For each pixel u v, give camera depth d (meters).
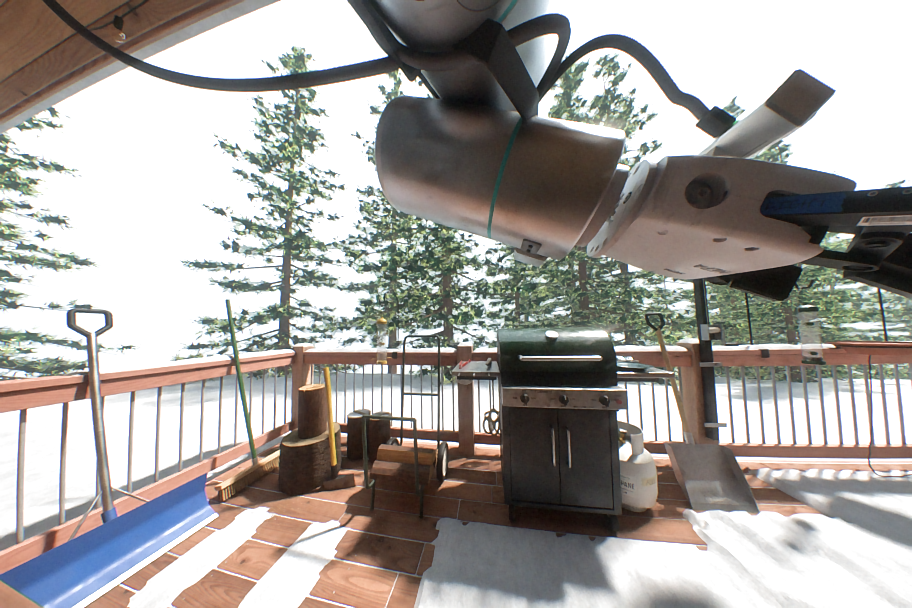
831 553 0.790
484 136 0.137
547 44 0.138
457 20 0.087
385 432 1.649
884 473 1.175
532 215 0.146
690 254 0.137
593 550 0.905
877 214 0.081
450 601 0.735
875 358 1.295
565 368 1.069
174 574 0.803
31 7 0.722
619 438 1.212
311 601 0.745
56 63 0.874
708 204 0.119
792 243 0.102
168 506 0.981
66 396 0.853
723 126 0.130
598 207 0.141
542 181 0.133
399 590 0.786
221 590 0.765
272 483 1.373
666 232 0.127
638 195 0.128
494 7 0.087
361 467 1.551
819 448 1.316
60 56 0.854
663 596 0.720
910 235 0.099
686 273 0.168
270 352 1.805
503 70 0.103
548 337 1.135
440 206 0.173
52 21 0.760
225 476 1.430
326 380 1.387
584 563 0.852
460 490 1.314
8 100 0.985
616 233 0.142
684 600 0.702
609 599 0.732
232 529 1.023
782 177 0.101
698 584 0.746
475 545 0.944
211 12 0.836
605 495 1.017
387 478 1.185
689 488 1.168
